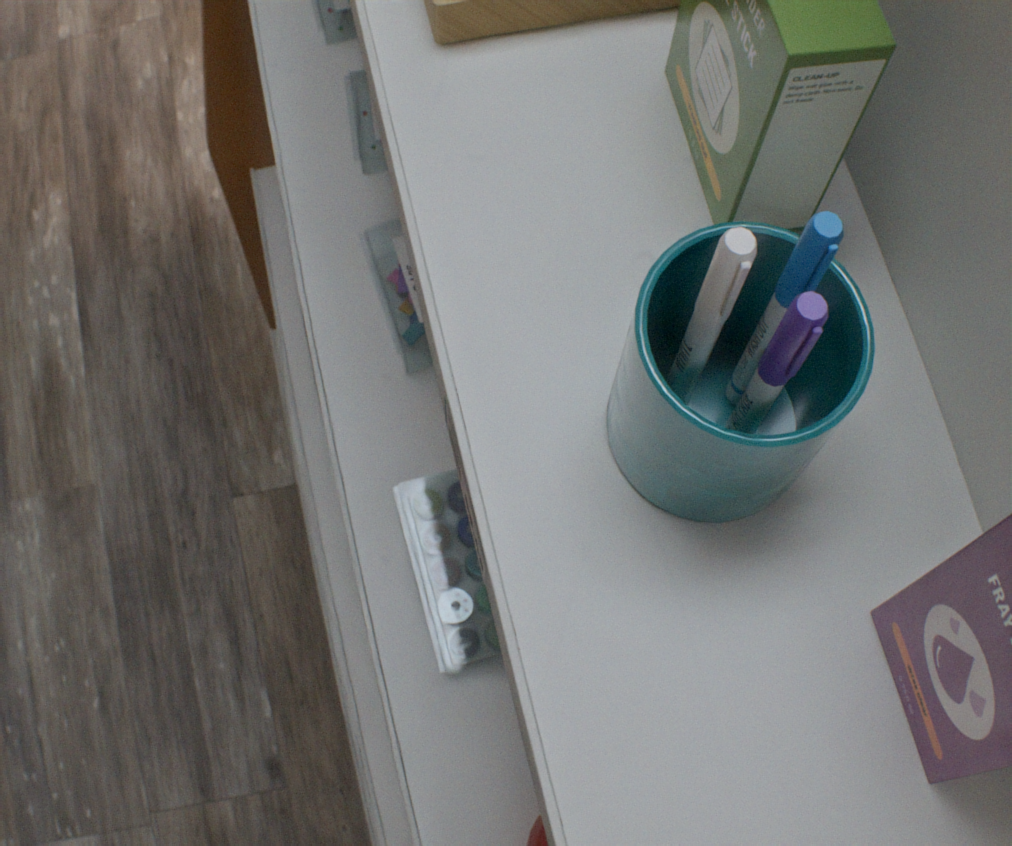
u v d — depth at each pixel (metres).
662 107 0.524
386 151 0.530
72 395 1.647
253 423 1.638
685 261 0.408
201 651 1.531
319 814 1.464
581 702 0.436
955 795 0.425
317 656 1.533
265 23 0.875
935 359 0.474
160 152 1.783
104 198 1.755
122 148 1.785
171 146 1.787
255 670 1.524
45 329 1.680
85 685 1.511
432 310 0.483
